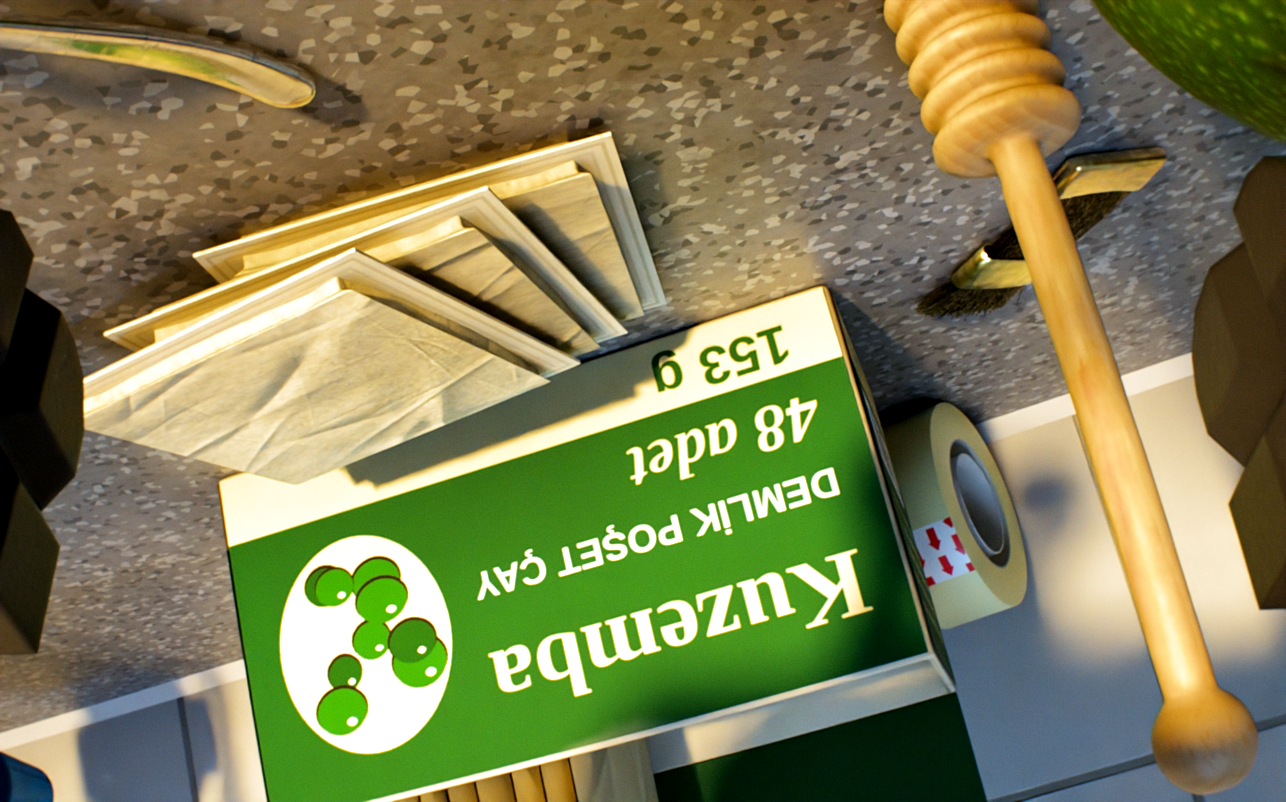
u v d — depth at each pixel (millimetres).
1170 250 319
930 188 262
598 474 293
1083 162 261
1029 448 411
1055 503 405
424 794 295
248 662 303
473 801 299
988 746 395
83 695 479
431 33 186
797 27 203
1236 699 164
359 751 291
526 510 295
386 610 298
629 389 296
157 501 322
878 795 334
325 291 208
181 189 206
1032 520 406
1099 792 382
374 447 266
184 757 483
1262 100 96
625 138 222
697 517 286
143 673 468
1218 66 97
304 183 213
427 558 298
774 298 294
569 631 286
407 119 203
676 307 287
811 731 342
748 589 279
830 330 288
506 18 186
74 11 164
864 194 258
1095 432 177
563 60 198
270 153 203
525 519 295
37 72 173
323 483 309
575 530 291
